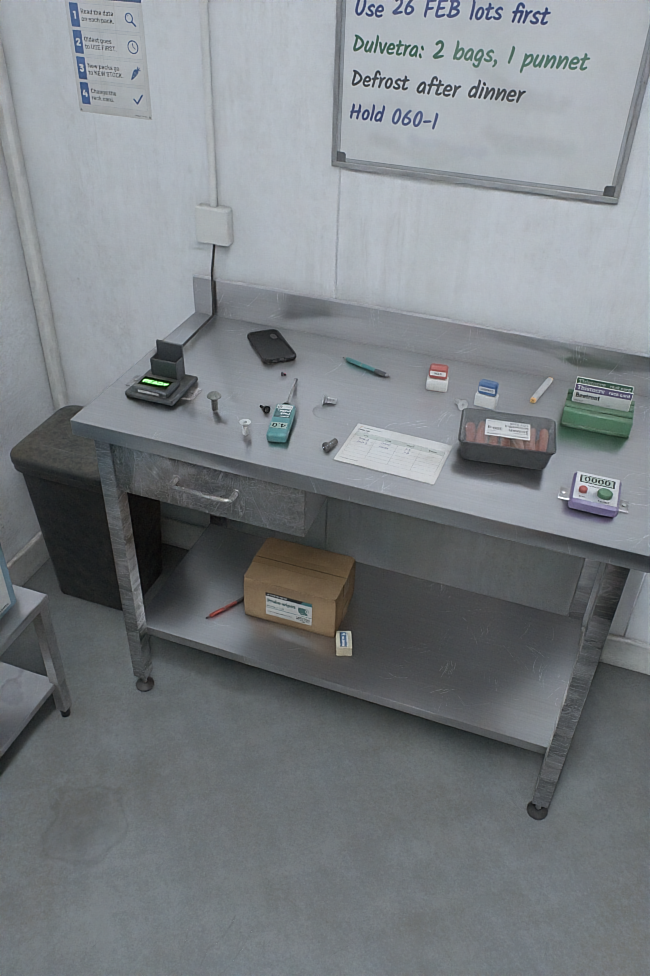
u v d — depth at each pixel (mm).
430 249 1905
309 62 1763
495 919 1810
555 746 1840
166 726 2191
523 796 2055
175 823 1969
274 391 1855
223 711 2236
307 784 2064
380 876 1880
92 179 2105
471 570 2413
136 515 2370
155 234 2134
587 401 1774
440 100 1707
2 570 1833
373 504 1583
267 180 1946
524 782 2087
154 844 1925
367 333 2037
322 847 1932
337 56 1723
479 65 1646
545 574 2328
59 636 2436
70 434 2298
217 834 1950
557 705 2013
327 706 2260
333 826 1975
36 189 2180
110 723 2194
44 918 1782
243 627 2190
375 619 2228
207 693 2283
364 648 2143
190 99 1898
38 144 2101
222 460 1653
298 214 1968
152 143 1992
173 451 1685
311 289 2070
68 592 2559
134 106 1954
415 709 1998
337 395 1849
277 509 1708
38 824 1957
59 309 2386
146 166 2033
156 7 1807
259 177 1948
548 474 1626
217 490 1736
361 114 1777
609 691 2332
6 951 1726
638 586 2243
